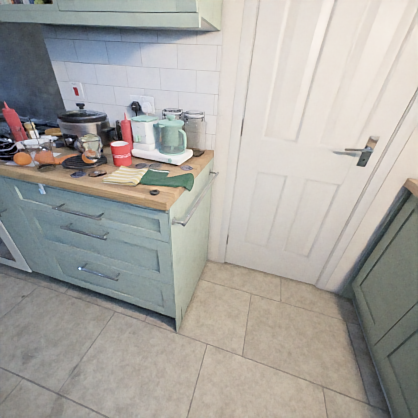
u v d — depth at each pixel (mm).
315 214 1260
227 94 1048
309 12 836
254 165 1211
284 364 1114
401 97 884
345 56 868
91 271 1061
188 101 1111
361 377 1092
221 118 1115
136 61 1084
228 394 999
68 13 778
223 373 1066
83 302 1343
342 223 1236
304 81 952
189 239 1076
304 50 896
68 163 915
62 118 1024
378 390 1052
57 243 1094
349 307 1412
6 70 1341
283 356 1144
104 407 944
